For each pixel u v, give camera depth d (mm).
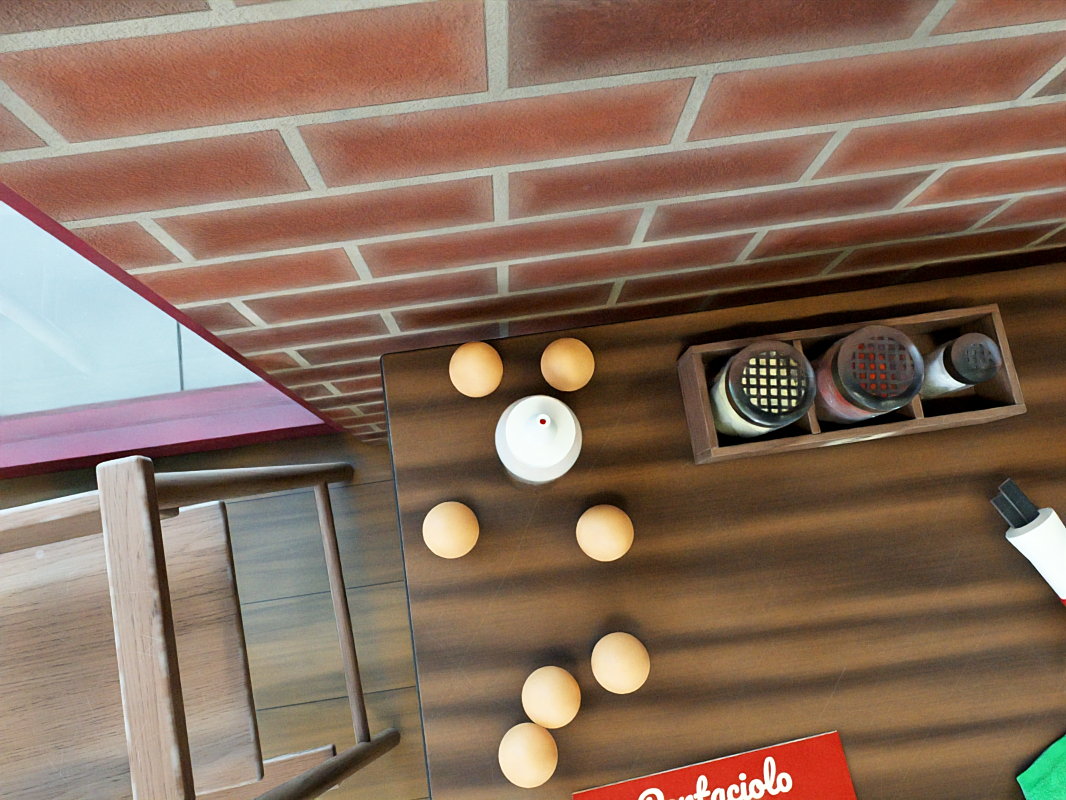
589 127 415
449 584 622
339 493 1379
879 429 593
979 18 369
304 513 1372
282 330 677
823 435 592
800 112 432
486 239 545
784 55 376
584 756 598
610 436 646
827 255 691
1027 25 380
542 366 620
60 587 857
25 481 1378
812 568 627
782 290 781
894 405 556
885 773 597
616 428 647
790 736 602
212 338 776
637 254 618
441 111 380
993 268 815
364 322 688
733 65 378
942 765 599
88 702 835
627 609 619
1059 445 648
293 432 1335
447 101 373
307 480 1106
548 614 618
